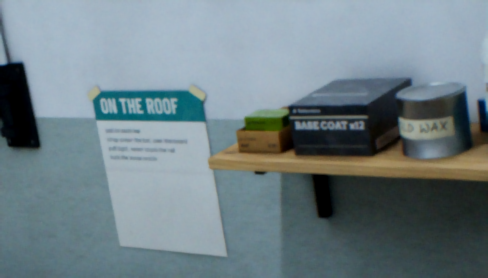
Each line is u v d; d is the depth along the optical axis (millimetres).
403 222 2431
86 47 2814
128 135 2818
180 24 2620
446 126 2091
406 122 2121
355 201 2487
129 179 2862
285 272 2662
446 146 2101
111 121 2838
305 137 2257
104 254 3002
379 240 2481
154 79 2717
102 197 2941
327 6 2379
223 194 2700
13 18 2932
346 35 2374
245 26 2516
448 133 2095
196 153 2707
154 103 2737
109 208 2939
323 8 2386
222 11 2540
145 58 2713
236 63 2561
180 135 2719
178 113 2702
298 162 2246
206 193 2727
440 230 2384
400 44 2307
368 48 2352
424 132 2102
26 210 3130
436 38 2256
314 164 2224
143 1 2664
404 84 2261
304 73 2463
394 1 2285
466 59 2232
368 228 2488
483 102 2172
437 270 2418
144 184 2837
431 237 2402
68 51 2854
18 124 3017
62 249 3093
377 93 2217
